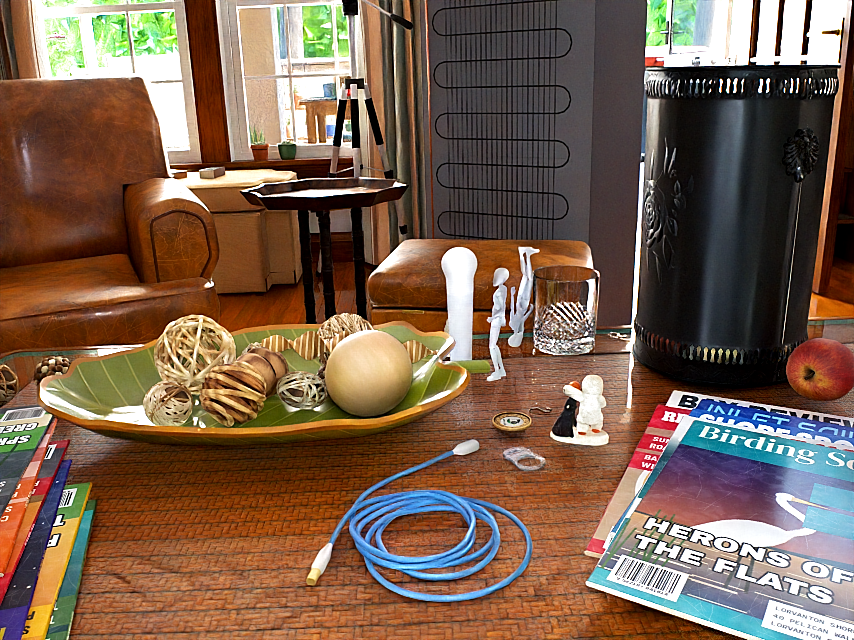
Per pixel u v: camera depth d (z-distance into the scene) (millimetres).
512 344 966
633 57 2179
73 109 2041
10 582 515
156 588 536
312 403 760
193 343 784
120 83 2148
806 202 775
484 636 481
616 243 2271
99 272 1762
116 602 522
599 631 482
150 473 699
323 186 2089
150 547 585
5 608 488
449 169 2199
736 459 619
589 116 1954
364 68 3297
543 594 519
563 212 2068
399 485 667
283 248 3232
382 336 731
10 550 542
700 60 3913
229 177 3171
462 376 749
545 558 559
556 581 532
